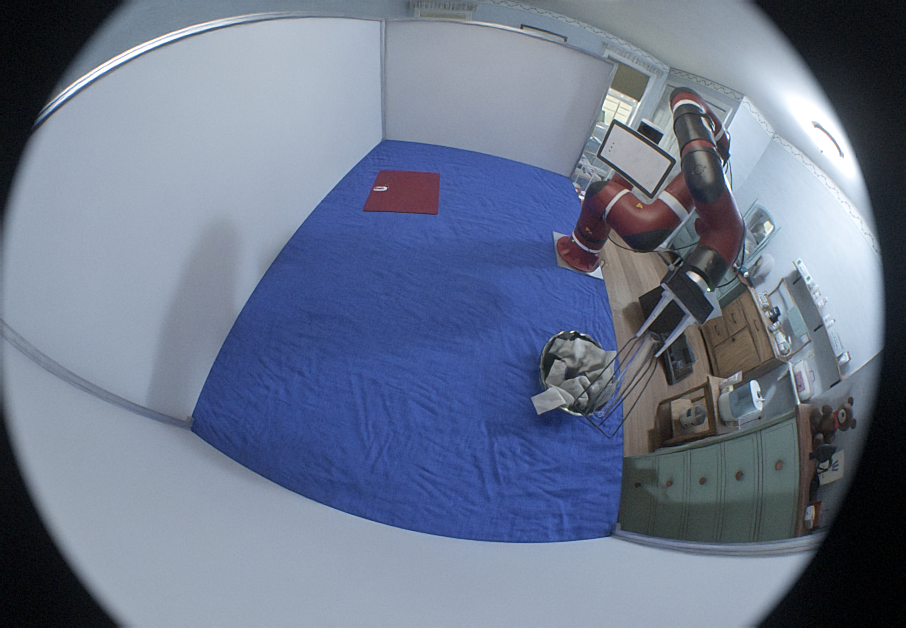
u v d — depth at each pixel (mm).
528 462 552
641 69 1717
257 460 484
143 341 336
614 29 1271
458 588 217
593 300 846
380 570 235
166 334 409
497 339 730
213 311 575
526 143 1289
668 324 1548
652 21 614
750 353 1129
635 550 292
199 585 64
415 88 1117
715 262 273
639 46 1400
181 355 465
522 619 139
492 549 390
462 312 768
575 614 131
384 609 145
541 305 810
